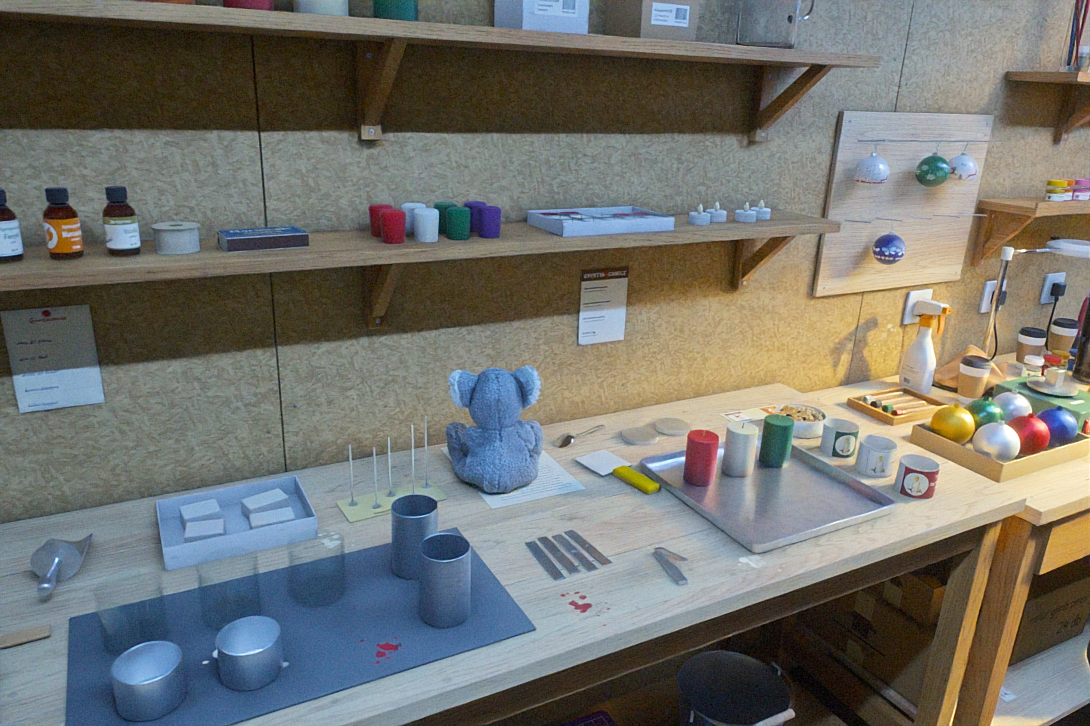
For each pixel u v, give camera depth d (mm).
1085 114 1992
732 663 1686
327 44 1171
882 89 1722
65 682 868
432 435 1459
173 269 1008
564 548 1153
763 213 1536
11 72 1006
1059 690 1856
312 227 1242
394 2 1056
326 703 854
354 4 1171
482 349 1453
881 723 1807
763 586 1090
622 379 1630
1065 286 2240
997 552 1493
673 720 1762
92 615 968
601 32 1370
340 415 1362
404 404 1413
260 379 1277
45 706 834
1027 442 1552
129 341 1168
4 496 1154
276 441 1322
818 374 1911
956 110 1853
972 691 1577
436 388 1433
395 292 1340
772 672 1635
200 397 1242
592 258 1505
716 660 1686
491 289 1424
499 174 1363
